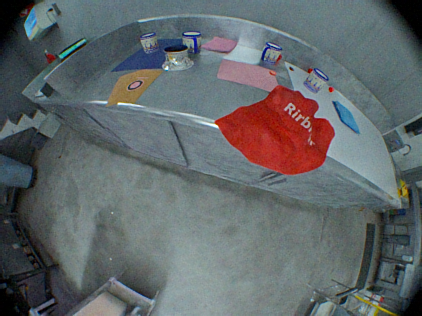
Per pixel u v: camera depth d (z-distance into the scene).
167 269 0.831
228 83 0.340
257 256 0.916
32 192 0.804
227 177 0.987
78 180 1.022
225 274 0.846
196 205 1.064
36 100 0.376
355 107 0.458
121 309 0.390
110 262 0.769
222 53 0.438
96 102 0.298
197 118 0.281
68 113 0.531
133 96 0.300
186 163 0.888
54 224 0.760
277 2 0.223
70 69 0.242
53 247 0.637
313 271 0.817
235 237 0.980
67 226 0.802
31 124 0.701
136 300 0.494
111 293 0.476
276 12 0.275
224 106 0.299
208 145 0.539
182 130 0.473
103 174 1.085
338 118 0.354
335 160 0.272
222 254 0.919
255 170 0.660
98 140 1.225
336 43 0.259
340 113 0.358
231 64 0.390
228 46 0.465
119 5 0.263
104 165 1.121
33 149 1.041
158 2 0.300
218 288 0.787
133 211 0.993
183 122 0.296
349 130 0.339
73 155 1.124
